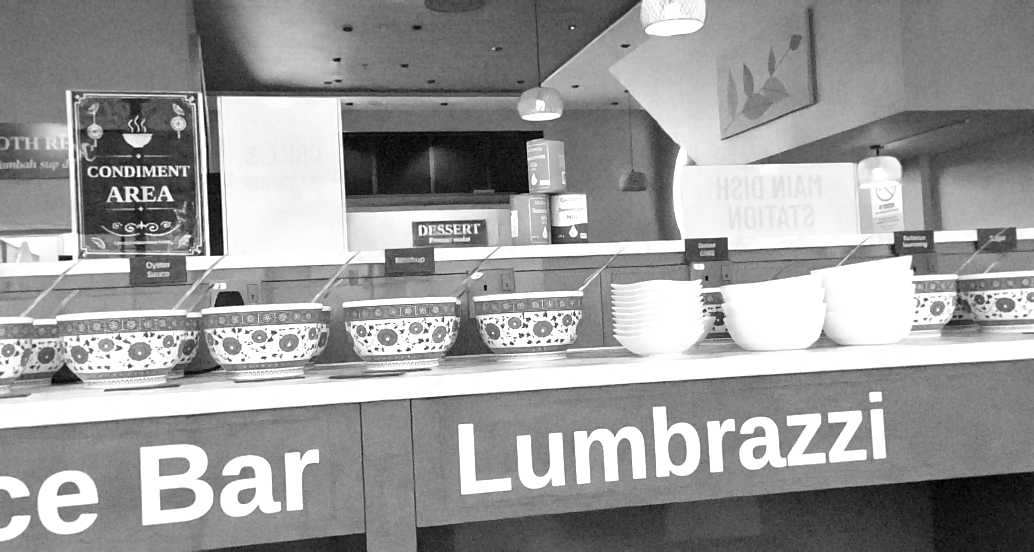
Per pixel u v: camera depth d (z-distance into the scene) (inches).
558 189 83.41
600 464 54.44
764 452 56.62
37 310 72.24
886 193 353.48
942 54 258.88
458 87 482.68
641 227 538.36
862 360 57.70
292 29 378.14
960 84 259.69
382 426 51.89
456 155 519.95
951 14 259.93
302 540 70.27
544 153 83.28
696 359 55.70
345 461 51.40
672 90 385.83
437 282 78.76
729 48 341.66
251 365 60.32
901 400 58.67
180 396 49.29
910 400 58.80
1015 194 301.84
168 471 49.48
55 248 472.65
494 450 53.16
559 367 54.38
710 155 357.78
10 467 47.93
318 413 51.19
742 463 56.28
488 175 522.68
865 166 306.30
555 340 64.21
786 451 56.92
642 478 54.94
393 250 77.54
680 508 76.63
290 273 76.26
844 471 57.67
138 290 73.79
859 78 273.39
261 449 50.50
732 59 337.27
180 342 60.57
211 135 490.36
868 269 63.17
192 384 57.63
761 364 56.30
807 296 61.42
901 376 58.70
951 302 71.50
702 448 55.80
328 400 50.87
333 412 51.36
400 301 61.40
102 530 48.71
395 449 51.99
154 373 59.70
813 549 78.94
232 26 371.54
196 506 49.69
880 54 264.51
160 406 49.07
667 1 204.20
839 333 64.02
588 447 54.31
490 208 94.68
